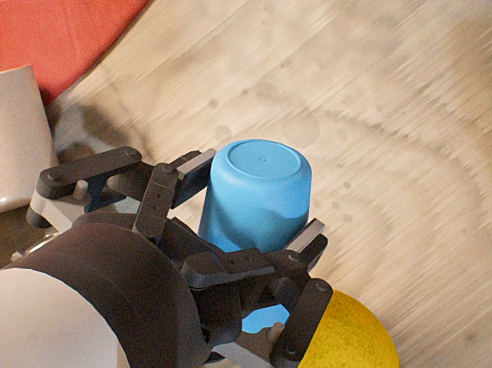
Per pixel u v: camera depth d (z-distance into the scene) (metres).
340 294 0.511
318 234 0.412
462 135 0.545
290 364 0.325
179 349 0.297
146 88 0.553
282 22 0.547
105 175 0.377
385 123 0.547
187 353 0.303
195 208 0.555
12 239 0.562
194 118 0.553
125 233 0.307
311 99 0.549
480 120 0.544
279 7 0.547
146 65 0.553
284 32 0.548
